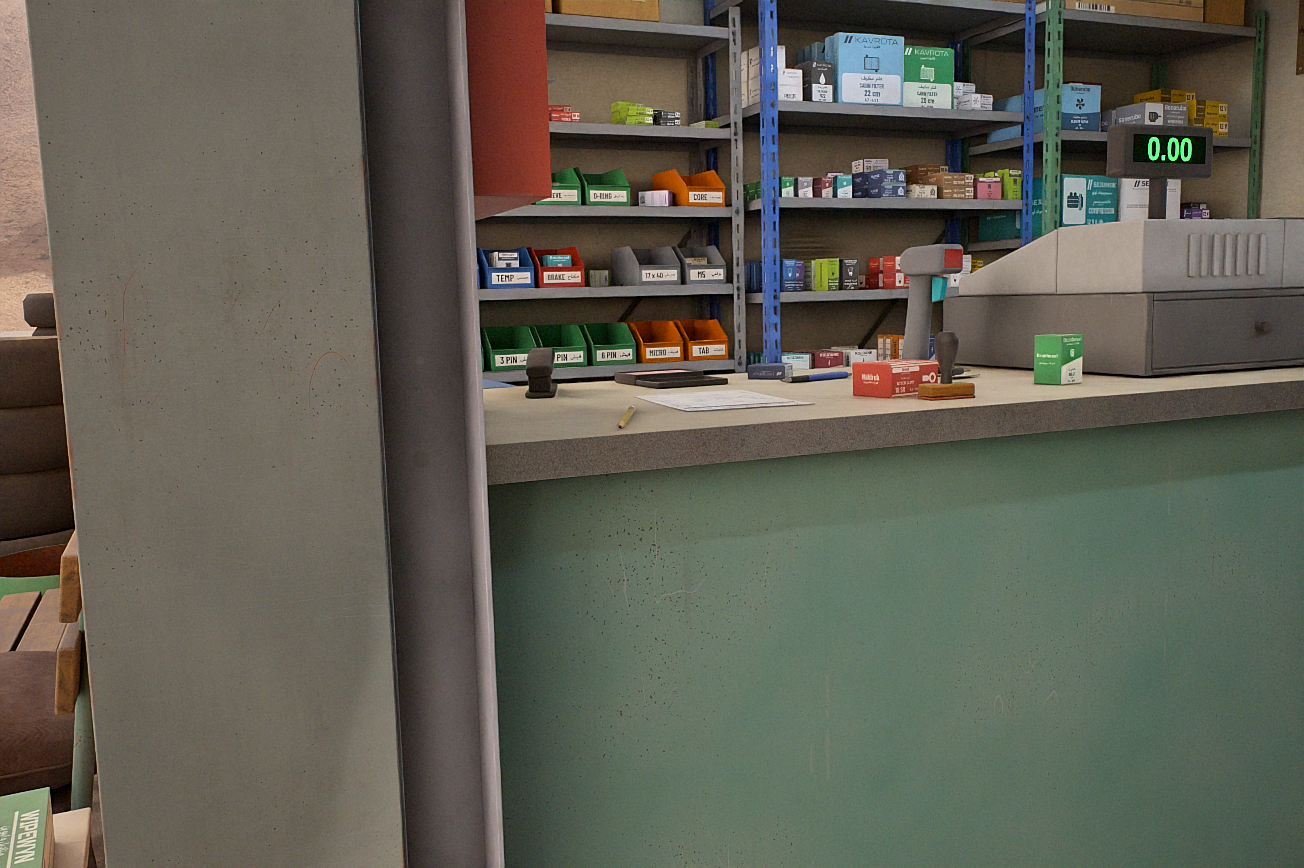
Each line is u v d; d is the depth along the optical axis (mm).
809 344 3756
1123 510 1265
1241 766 1390
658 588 1036
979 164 3965
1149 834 1336
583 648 1011
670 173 3295
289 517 793
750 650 1083
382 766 839
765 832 1112
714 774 1081
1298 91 3773
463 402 896
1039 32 3786
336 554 809
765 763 1104
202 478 767
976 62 3914
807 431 1046
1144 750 1318
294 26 762
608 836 1041
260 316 772
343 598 815
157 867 782
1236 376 1395
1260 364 1474
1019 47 3969
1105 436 1243
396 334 869
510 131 905
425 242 871
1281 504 1371
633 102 3180
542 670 997
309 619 806
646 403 1255
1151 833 1337
